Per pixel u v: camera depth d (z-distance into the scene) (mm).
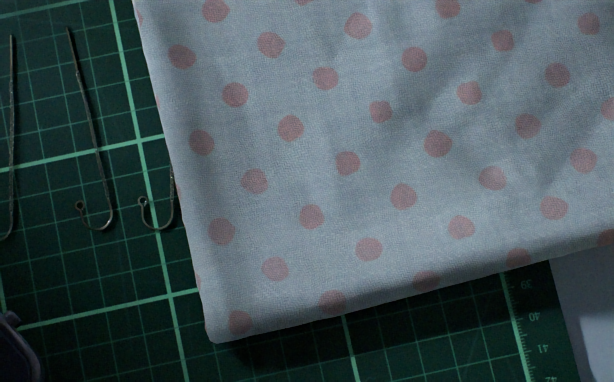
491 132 421
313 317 406
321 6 431
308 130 422
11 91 430
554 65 428
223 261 409
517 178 417
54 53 432
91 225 420
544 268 416
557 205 412
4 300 415
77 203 421
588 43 430
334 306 405
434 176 418
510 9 431
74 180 423
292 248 412
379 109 423
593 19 432
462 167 418
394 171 418
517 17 430
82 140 426
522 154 419
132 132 426
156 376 410
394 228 413
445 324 412
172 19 426
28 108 428
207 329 405
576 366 409
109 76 431
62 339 412
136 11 425
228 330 404
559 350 410
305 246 412
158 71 420
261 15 430
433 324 412
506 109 423
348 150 420
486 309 413
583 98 426
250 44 428
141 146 425
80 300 415
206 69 425
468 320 413
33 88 430
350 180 418
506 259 406
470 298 414
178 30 426
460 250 407
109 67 431
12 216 421
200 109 420
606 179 417
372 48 427
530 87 425
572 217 410
